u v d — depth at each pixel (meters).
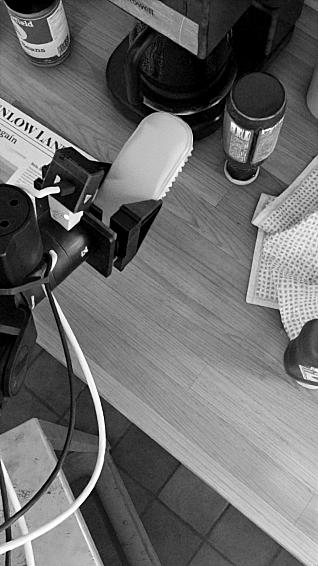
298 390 0.717
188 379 0.725
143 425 0.711
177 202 0.792
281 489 0.686
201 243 0.775
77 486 1.318
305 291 0.716
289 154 0.808
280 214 0.758
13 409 1.617
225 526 1.518
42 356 1.657
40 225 0.569
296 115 0.824
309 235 0.723
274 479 0.689
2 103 0.832
